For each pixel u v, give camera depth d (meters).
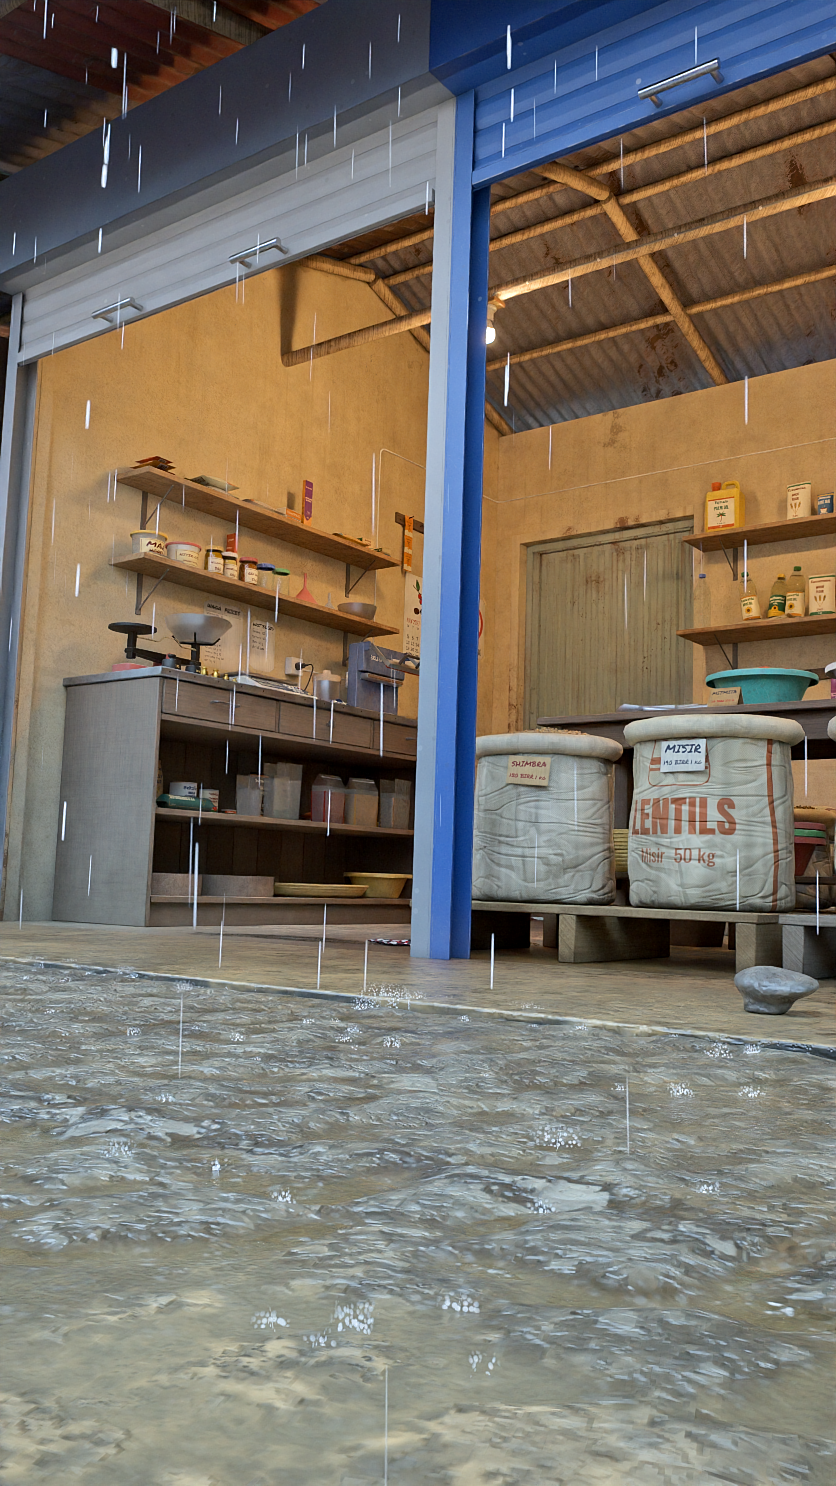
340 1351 0.486
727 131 4.672
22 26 3.288
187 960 2.430
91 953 2.545
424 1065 1.235
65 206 3.764
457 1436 0.412
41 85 3.657
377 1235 0.647
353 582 5.569
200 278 3.524
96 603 4.389
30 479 4.062
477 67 2.878
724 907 2.635
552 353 6.084
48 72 3.586
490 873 2.995
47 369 4.202
